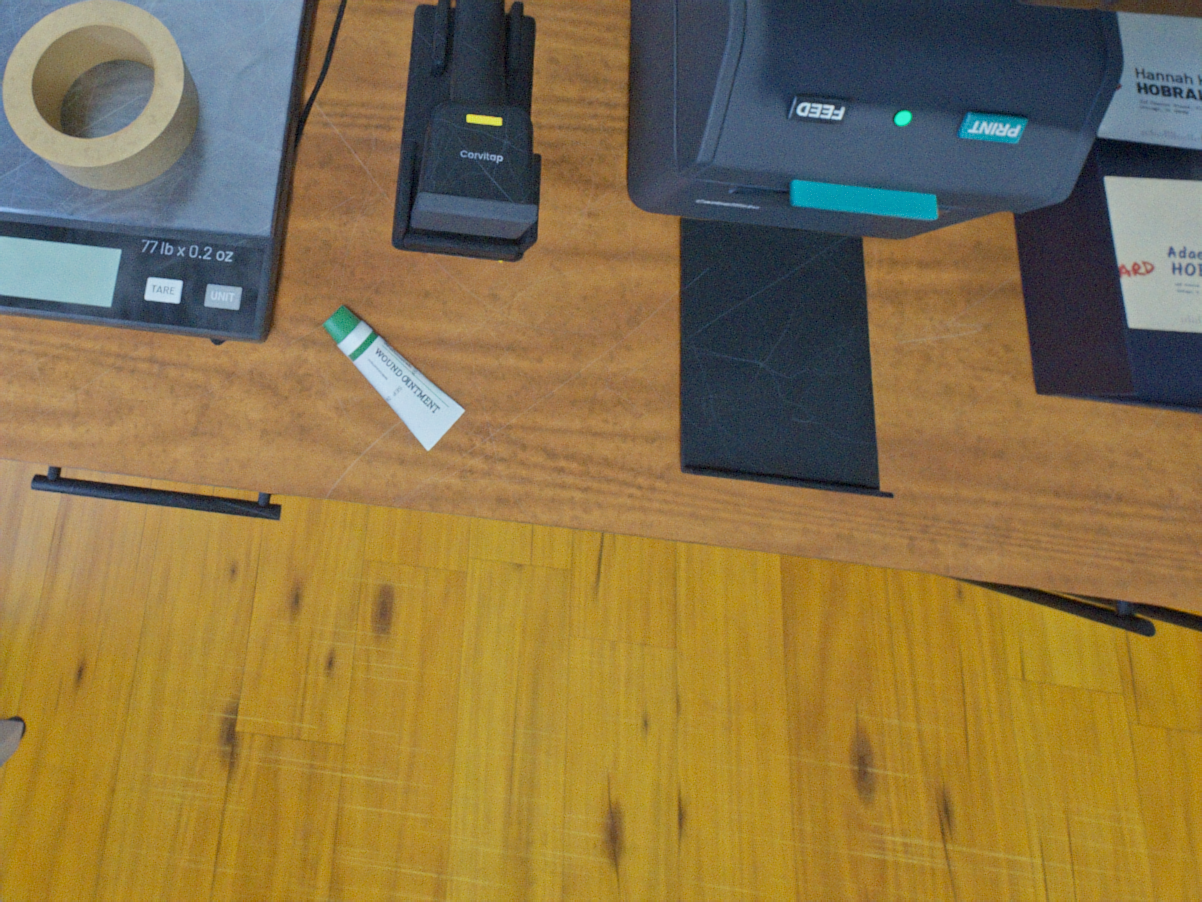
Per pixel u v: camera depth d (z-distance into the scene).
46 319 0.497
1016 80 0.397
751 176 0.432
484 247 0.491
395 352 0.494
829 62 0.399
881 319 0.514
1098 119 0.400
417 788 1.207
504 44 0.509
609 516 0.480
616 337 0.510
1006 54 0.395
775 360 0.497
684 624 1.273
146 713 1.232
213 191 0.485
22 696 1.238
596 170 0.541
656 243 0.527
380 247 0.525
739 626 1.272
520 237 0.492
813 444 0.483
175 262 0.480
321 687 1.244
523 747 1.223
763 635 1.269
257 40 0.514
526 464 0.488
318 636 1.264
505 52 0.539
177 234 0.485
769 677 1.253
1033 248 0.515
